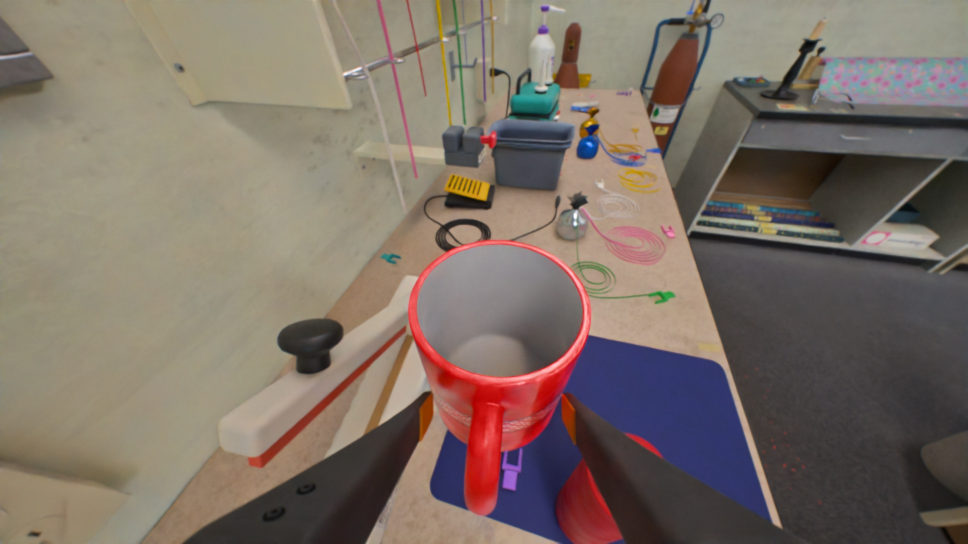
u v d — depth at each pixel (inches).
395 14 22.65
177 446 13.20
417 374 15.13
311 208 18.03
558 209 28.90
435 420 15.39
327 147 18.44
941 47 59.77
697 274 22.14
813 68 62.89
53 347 9.38
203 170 12.39
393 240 26.27
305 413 8.25
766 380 52.06
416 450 14.44
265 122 14.52
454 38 33.16
